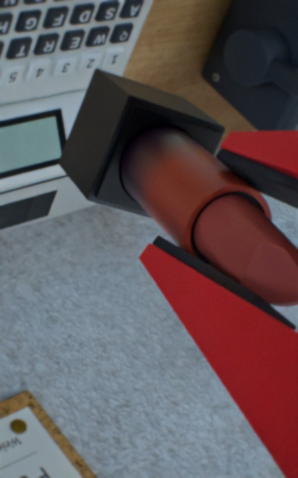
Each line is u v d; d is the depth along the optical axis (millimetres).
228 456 568
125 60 527
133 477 537
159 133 185
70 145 205
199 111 202
